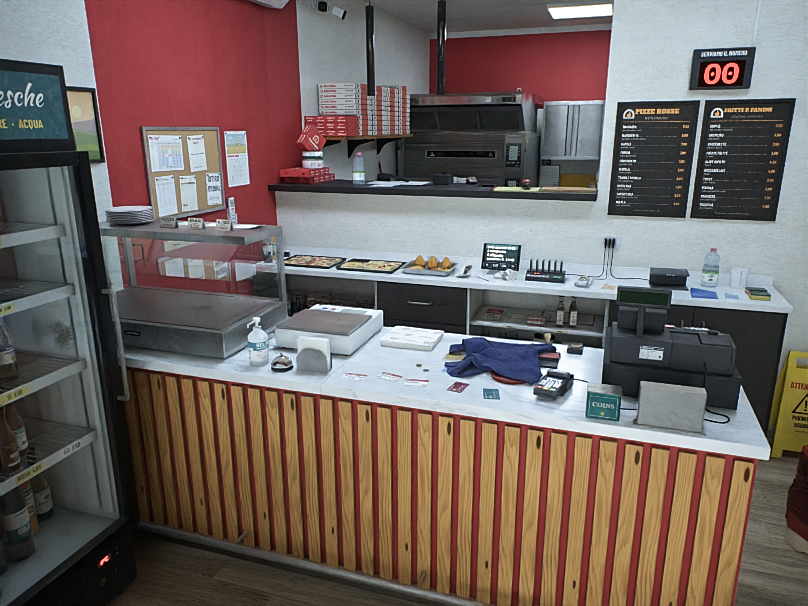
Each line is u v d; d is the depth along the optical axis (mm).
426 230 4171
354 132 4810
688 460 1858
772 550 2712
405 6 5895
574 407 1985
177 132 3418
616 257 3817
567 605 2126
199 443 2490
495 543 2176
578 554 2061
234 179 3976
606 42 6987
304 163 4507
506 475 2071
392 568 2337
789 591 2476
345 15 4937
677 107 3491
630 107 3567
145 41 3152
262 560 2622
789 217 3462
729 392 1946
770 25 3261
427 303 3762
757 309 3205
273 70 4309
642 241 3744
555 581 2117
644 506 1961
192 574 2574
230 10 3794
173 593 2471
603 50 7017
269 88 4280
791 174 3405
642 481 1941
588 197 3682
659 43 3444
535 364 2315
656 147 3578
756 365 3282
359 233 4337
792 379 3443
